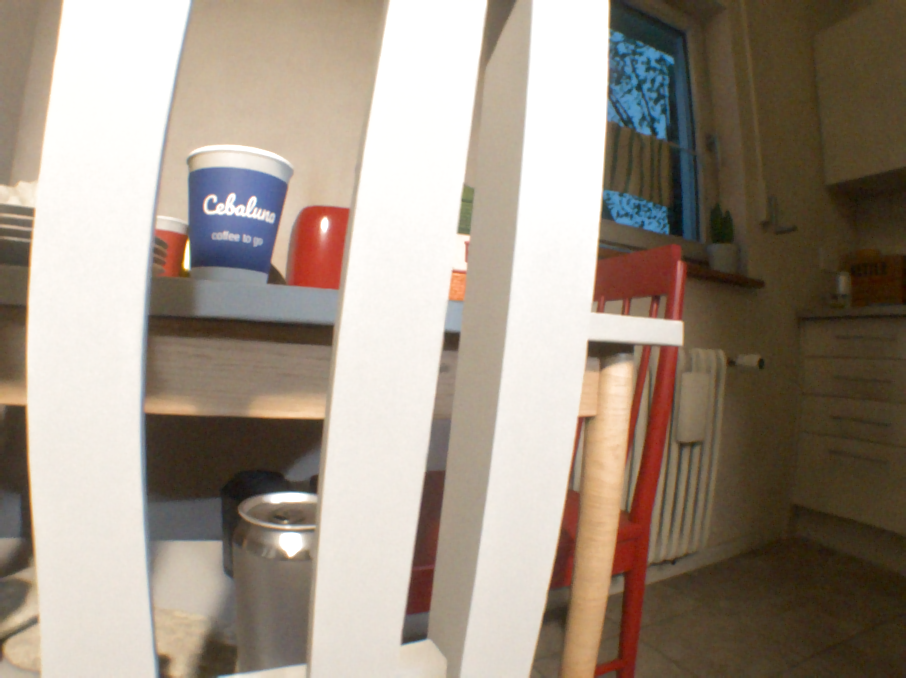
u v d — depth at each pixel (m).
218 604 0.408
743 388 1.551
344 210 0.825
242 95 0.985
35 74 0.826
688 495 1.278
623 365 0.464
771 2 1.728
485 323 0.179
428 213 0.152
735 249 1.496
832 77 1.757
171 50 0.119
